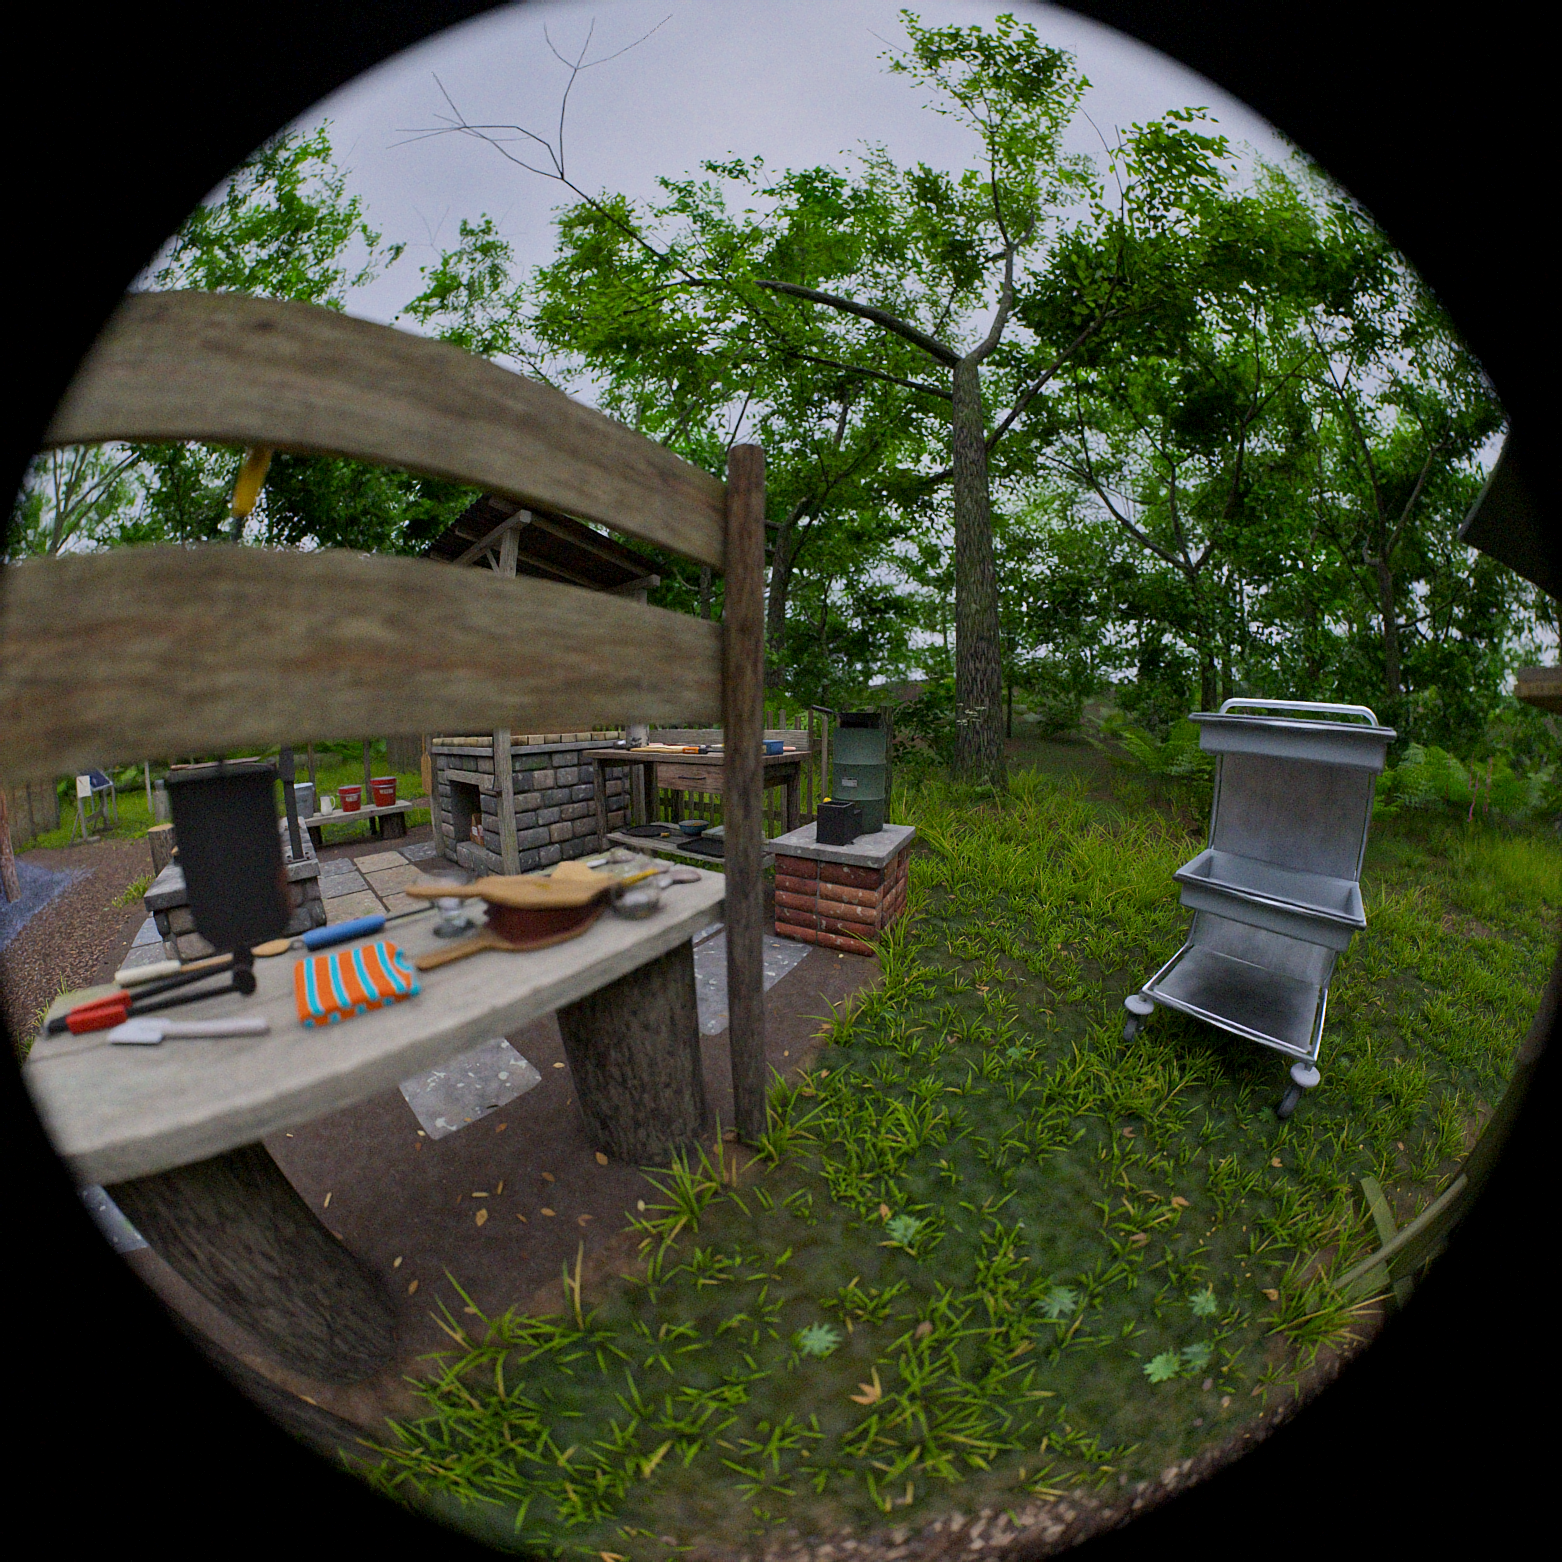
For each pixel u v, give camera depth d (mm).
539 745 2516
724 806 788
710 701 749
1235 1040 842
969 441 4642
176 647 127
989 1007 1388
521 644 443
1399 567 3122
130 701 91
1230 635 3466
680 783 2240
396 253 4410
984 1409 184
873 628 22051
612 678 565
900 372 5497
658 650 634
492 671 416
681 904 788
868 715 2058
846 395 8841
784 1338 384
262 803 226
